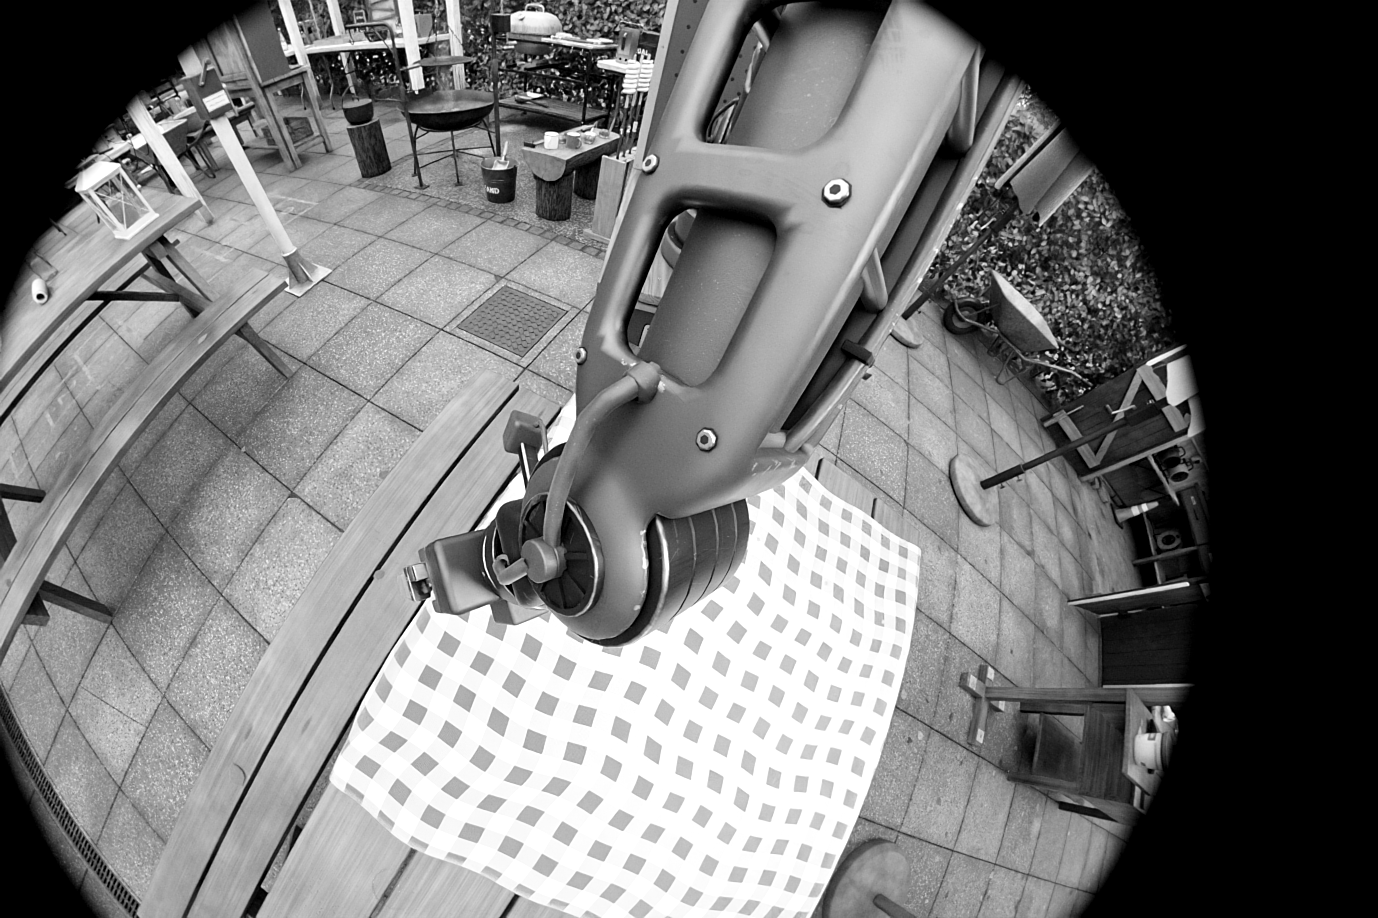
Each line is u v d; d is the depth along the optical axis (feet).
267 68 4.016
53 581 2.819
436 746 1.242
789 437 0.352
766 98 0.172
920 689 4.044
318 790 2.898
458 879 1.081
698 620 1.532
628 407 0.312
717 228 0.237
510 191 6.075
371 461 4.113
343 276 5.119
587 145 5.139
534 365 4.841
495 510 1.562
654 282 1.770
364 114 5.041
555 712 1.347
